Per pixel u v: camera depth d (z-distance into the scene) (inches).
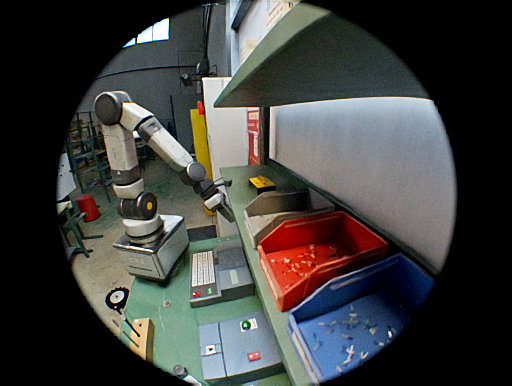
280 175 29.61
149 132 19.44
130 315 23.65
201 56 313.96
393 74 4.90
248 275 27.99
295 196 16.90
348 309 8.03
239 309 25.85
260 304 26.61
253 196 22.03
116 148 20.06
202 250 38.08
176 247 30.77
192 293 26.15
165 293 28.00
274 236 11.76
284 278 10.02
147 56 286.04
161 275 26.81
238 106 27.59
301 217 12.86
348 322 7.15
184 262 34.77
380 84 6.90
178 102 195.79
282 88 9.87
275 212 17.09
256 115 42.66
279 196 16.44
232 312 25.38
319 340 6.81
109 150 20.12
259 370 15.07
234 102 19.56
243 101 18.55
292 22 3.06
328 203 14.00
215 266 31.46
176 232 30.72
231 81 10.36
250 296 27.95
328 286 7.27
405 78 5.00
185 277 31.33
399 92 8.07
